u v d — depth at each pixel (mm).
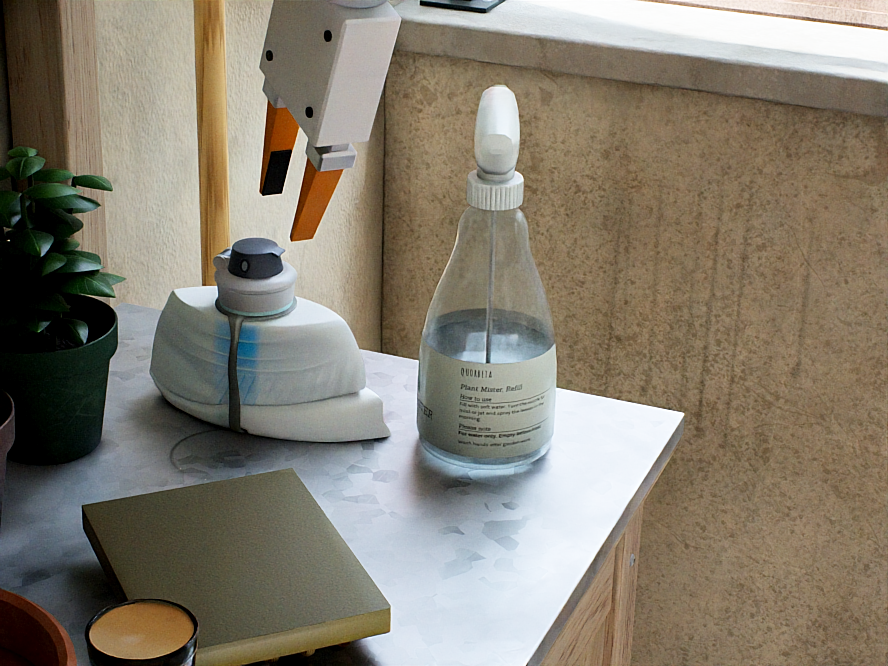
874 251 1688
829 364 1747
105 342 1066
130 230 1399
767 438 1801
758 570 1861
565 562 1001
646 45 1684
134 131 1378
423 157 1829
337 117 986
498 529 1031
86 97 1216
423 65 1791
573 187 1779
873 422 1752
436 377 1082
